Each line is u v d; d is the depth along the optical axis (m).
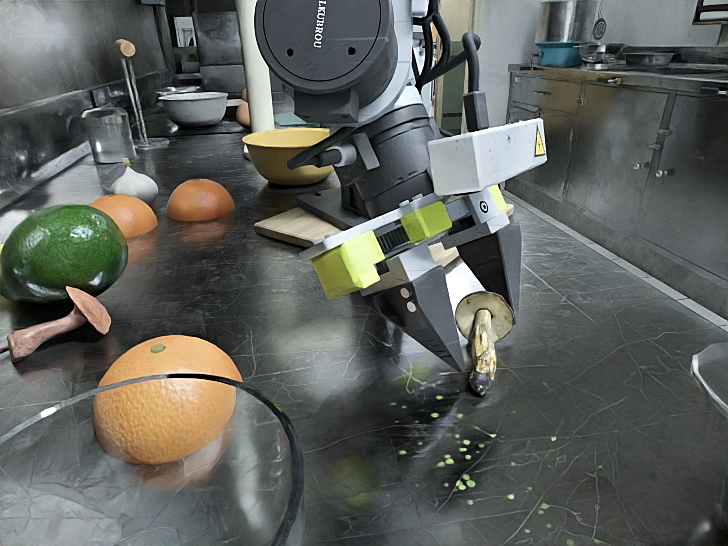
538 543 0.177
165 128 1.112
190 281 0.382
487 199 0.296
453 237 0.304
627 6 2.980
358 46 0.185
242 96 1.414
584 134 2.578
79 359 0.289
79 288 0.313
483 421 0.234
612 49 2.519
